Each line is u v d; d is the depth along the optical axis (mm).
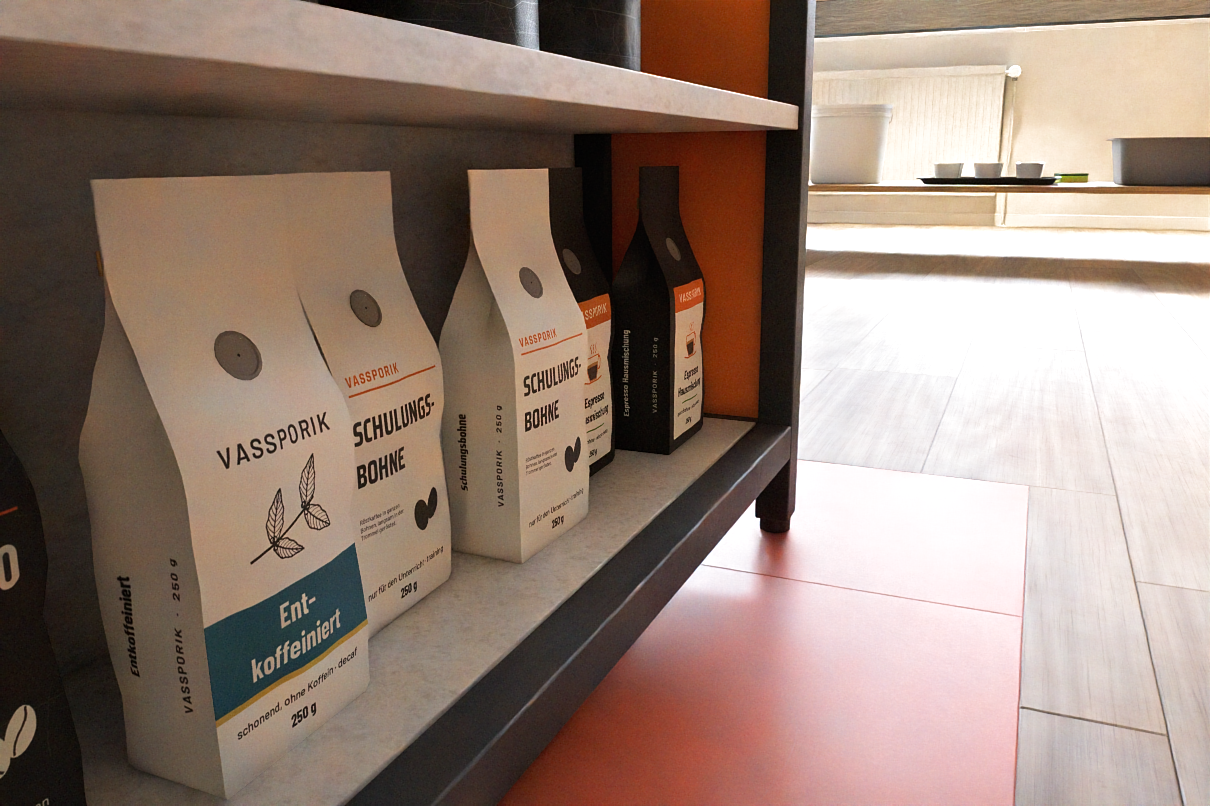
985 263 3000
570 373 558
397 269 480
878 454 1063
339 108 410
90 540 428
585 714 567
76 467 418
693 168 806
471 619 471
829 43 4790
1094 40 4326
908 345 1684
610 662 477
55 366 405
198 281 332
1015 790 495
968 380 1414
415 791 342
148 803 336
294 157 524
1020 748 529
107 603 335
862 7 3016
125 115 424
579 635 454
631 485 664
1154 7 3023
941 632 661
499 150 721
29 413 396
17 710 291
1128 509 888
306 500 356
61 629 418
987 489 947
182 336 321
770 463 752
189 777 341
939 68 4524
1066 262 3015
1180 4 2963
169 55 210
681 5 779
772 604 706
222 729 331
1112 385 1375
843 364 1532
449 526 510
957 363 1532
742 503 684
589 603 487
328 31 256
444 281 670
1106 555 786
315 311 416
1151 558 779
